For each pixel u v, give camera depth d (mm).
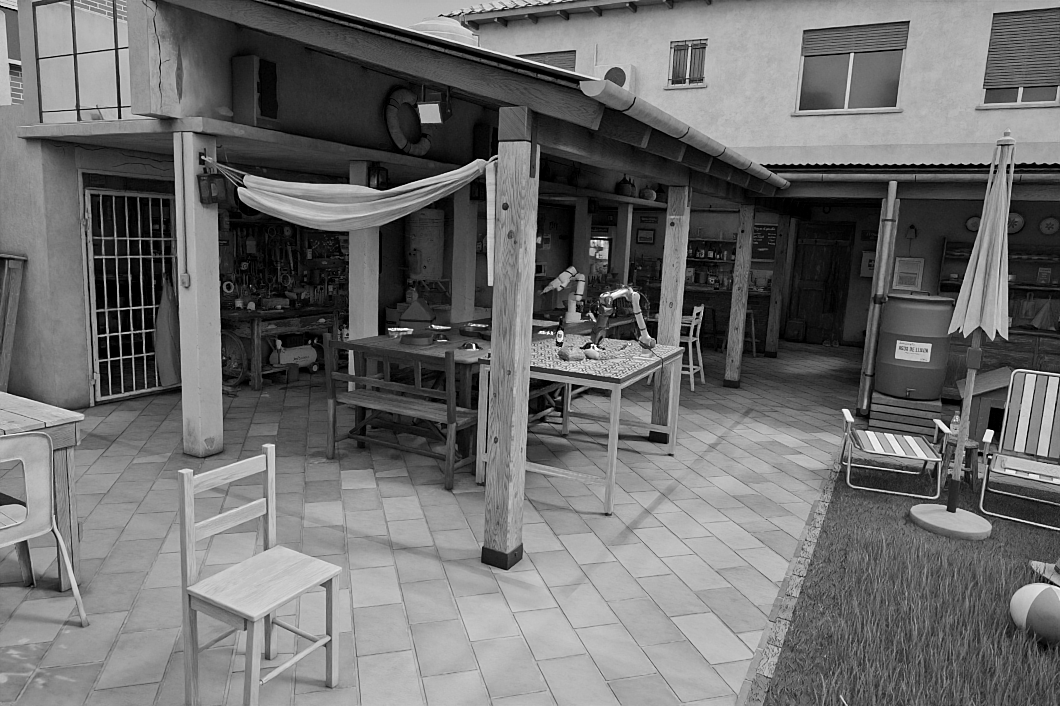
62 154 5690
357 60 4458
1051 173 6129
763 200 8255
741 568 3668
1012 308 7674
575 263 10417
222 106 4918
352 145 5753
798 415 6995
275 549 2641
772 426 6528
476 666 2747
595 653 2864
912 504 4707
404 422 6085
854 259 11840
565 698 2579
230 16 4043
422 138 6715
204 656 2726
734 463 5391
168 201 7936
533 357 4656
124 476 4542
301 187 4125
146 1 4368
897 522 4386
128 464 4764
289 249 7781
